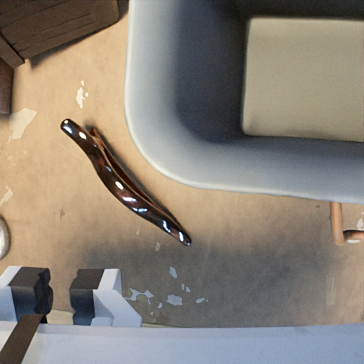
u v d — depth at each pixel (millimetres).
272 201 280
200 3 183
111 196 313
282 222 279
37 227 333
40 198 331
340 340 91
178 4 164
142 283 311
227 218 290
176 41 166
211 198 292
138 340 93
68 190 323
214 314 297
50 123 323
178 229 291
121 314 116
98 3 262
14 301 134
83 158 317
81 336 94
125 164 308
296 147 170
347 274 269
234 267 291
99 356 88
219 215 291
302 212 275
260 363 85
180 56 171
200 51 190
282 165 149
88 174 317
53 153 324
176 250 302
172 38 164
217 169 151
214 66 210
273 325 286
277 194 142
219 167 152
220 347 91
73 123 282
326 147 173
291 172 145
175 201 299
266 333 96
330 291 273
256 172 147
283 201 278
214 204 292
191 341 93
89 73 311
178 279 303
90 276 140
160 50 159
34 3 231
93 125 313
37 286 136
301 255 277
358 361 84
